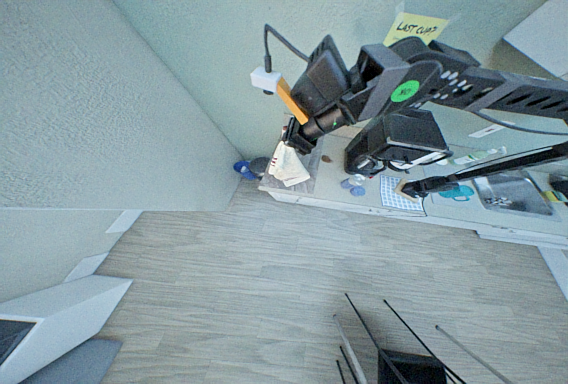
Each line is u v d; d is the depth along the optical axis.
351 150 0.660
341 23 0.345
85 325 0.819
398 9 0.310
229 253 1.187
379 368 0.686
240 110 0.717
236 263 1.160
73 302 0.765
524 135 0.612
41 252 0.783
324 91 0.145
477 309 1.218
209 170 0.949
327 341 1.008
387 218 1.517
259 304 1.057
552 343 1.169
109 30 0.373
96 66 0.368
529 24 0.287
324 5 0.320
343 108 0.170
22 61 0.278
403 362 0.687
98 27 0.355
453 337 1.021
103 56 0.375
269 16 0.351
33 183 0.324
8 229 0.671
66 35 0.315
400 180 0.689
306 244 1.295
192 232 1.227
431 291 1.240
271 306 1.060
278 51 0.426
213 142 0.912
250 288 1.095
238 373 0.889
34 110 0.303
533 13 0.286
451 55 0.107
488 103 0.150
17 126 0.290
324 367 0.947
